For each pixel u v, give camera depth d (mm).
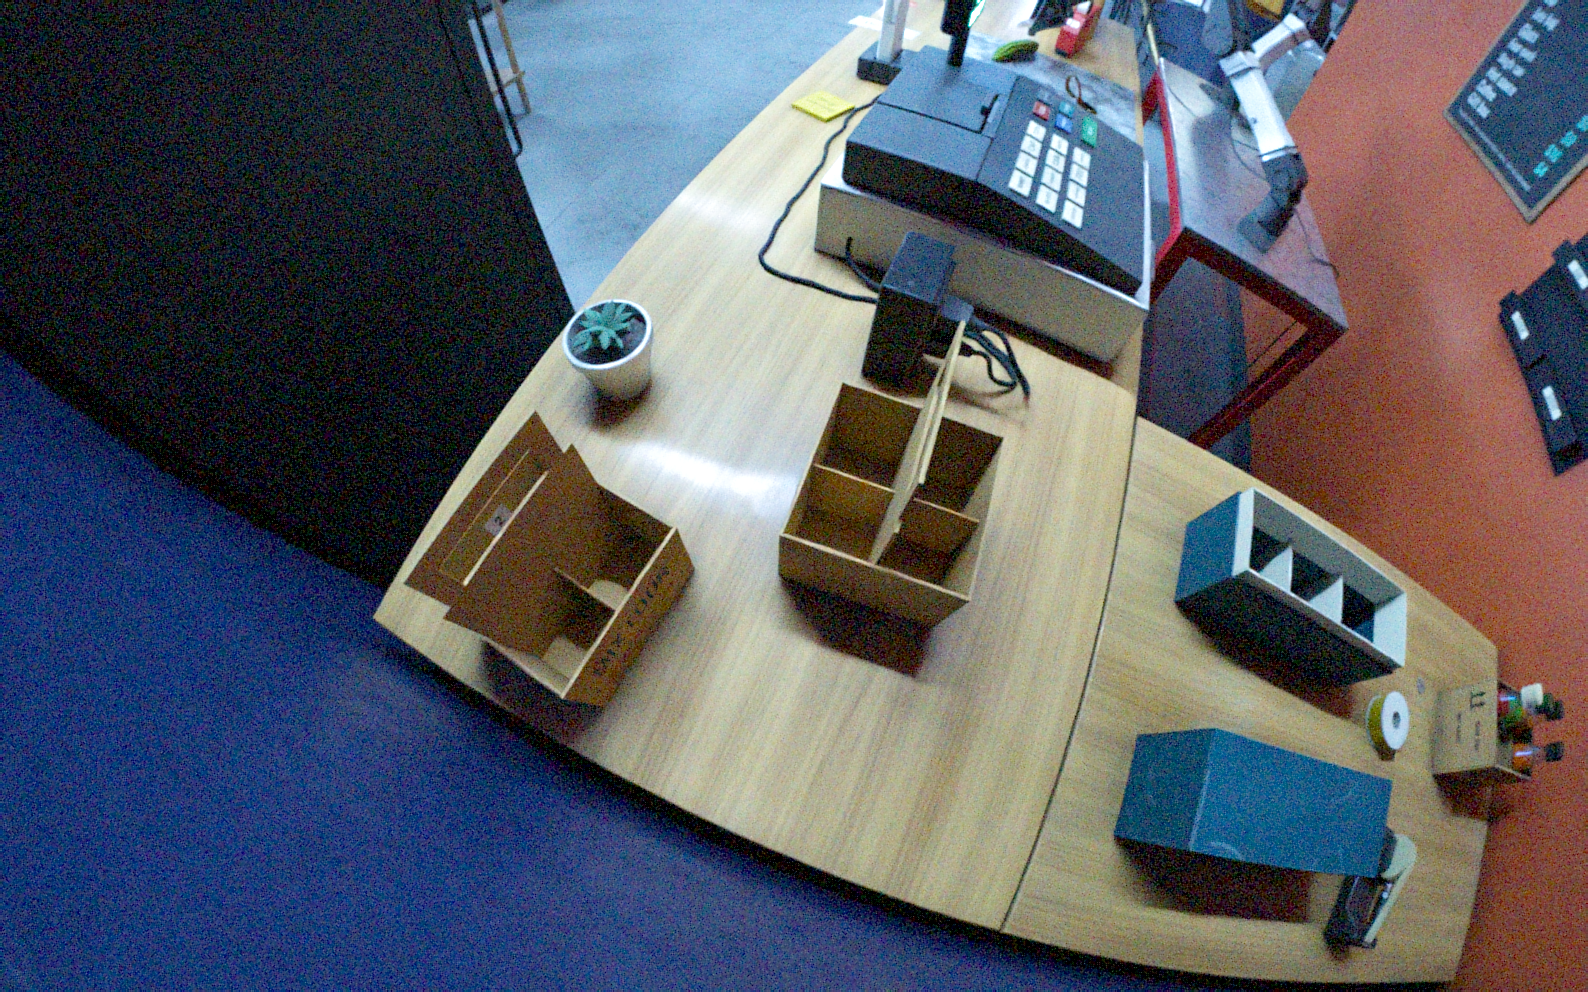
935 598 411
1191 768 355
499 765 352
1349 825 305
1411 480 816
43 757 54
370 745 243
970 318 503
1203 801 325
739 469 543
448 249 760
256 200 422
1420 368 822
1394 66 795
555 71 2579
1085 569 512
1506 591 483
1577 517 337
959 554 470
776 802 429
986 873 406
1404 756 419
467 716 434
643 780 432
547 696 455
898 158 510
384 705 320
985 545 520
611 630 384
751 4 2992
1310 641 422
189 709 138
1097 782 434
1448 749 390
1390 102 858
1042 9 785
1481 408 609
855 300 632
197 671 167
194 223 358
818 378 587
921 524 478
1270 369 847
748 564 507
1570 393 360
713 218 685
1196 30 2396
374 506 825
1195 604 483
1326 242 1285
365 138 521
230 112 329
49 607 95
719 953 221
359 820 166
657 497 530
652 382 580
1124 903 389
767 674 470
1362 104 1013
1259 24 1671
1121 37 1126
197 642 190
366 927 110
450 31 537
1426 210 774
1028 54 969
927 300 461
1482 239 577
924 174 515
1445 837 364
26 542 102
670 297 628
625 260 652
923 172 513
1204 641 484
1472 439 632
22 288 183
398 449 836
